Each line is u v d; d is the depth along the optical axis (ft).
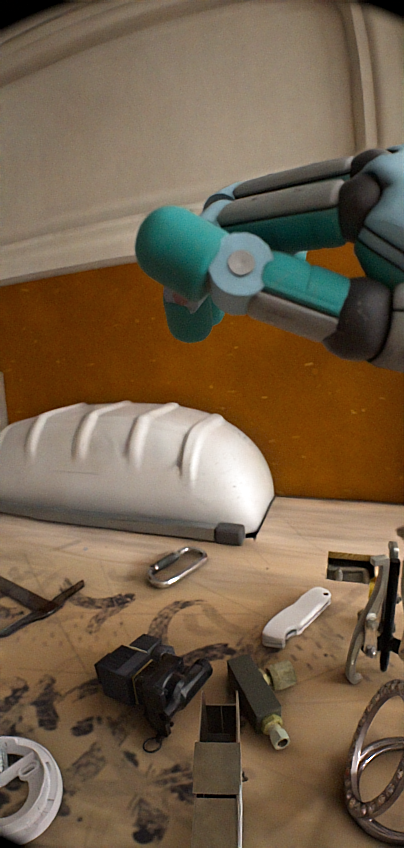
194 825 0.541
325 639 1.488
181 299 0.460
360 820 0.807
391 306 0.317
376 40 1.989
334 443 2.766
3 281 3.457
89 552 2.267
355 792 0.843
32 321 3.440
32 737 1.107
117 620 1.671
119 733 1.129
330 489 2.826
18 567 2.126
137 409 2.937
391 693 0.938
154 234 0.320
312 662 1.379
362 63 2.105
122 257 3.018
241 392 2.930
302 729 1.113
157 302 3.018
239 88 2.481
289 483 2.919
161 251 0.323
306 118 2.438
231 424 2.993
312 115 2.419
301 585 1.847
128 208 3.022
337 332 0.330
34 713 1.198
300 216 0.328
